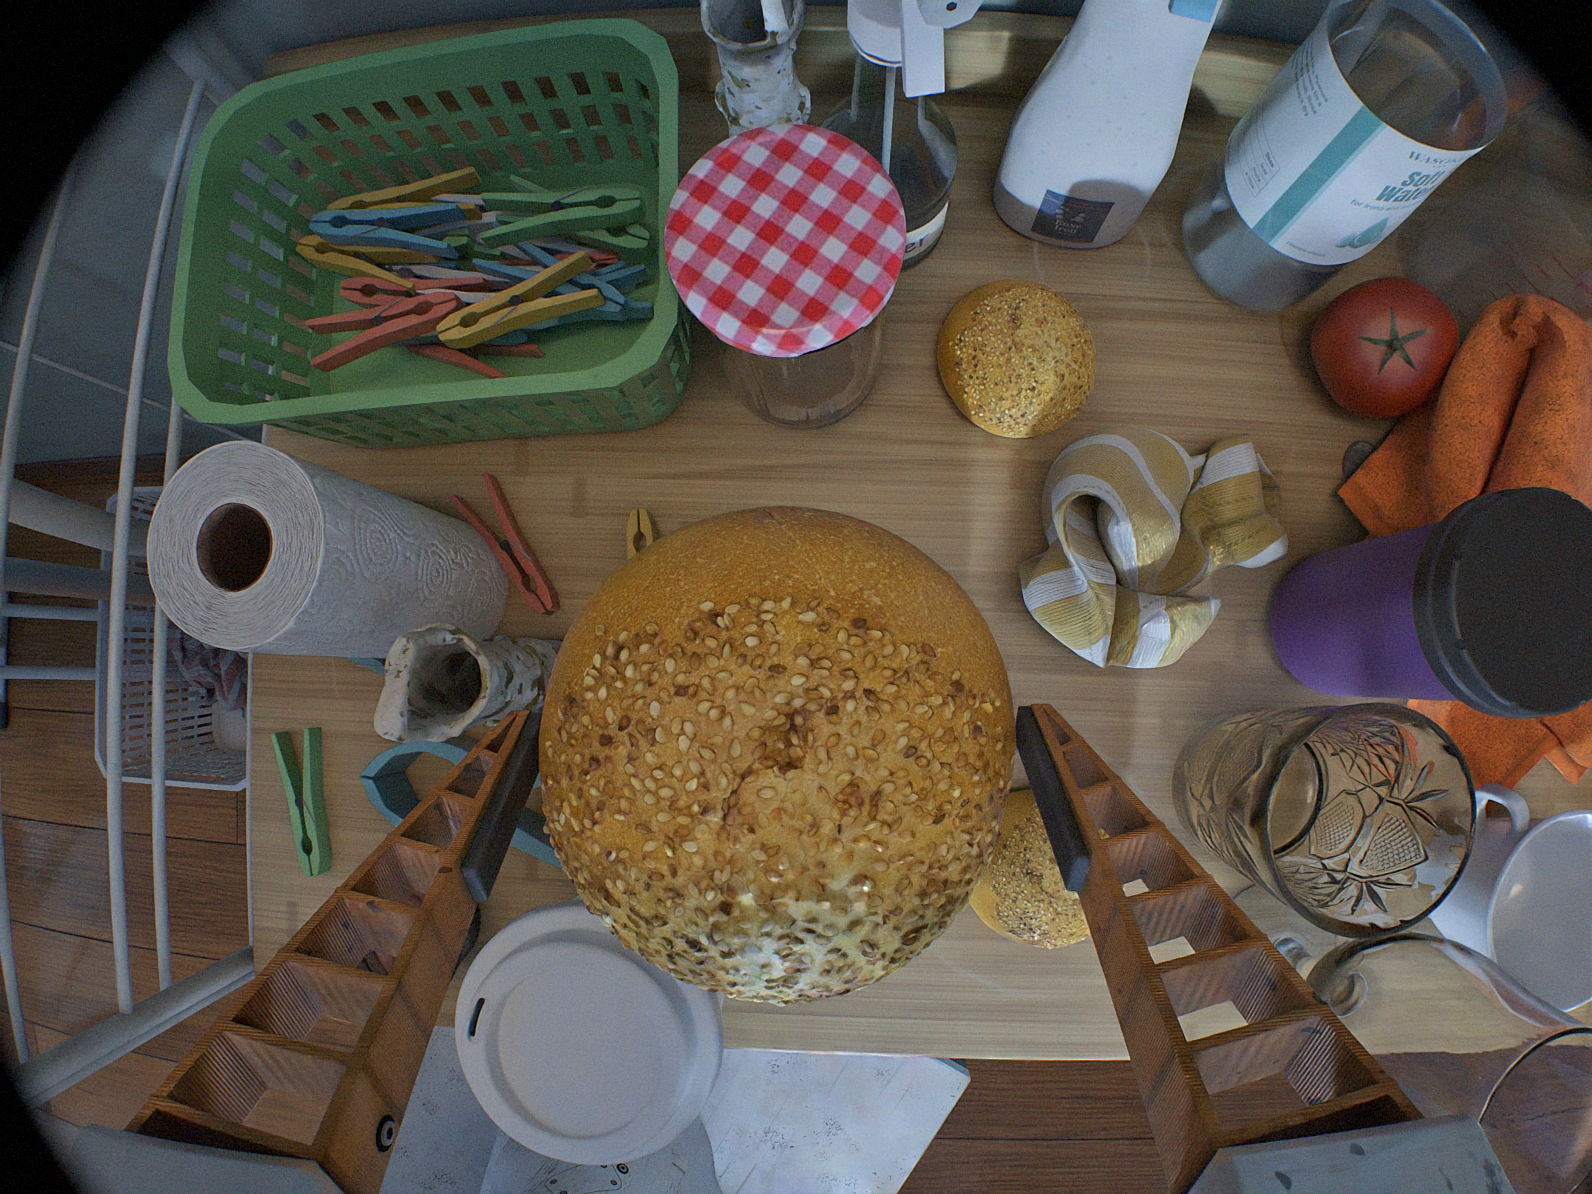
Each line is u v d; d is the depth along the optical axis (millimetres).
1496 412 318
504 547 377
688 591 103
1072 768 118
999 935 383
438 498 389
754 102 314
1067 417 367
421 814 101
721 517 112
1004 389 352
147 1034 329
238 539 265
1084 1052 382
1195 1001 87
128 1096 1225
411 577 299
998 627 384
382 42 345
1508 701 242
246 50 345
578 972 257
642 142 355
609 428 376
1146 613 325
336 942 88
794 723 100
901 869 104
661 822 100
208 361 309
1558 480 293
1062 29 339
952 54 355
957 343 357
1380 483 362
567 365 383
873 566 107
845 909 104
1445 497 321
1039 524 384
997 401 356
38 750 1230
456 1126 575
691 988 263
